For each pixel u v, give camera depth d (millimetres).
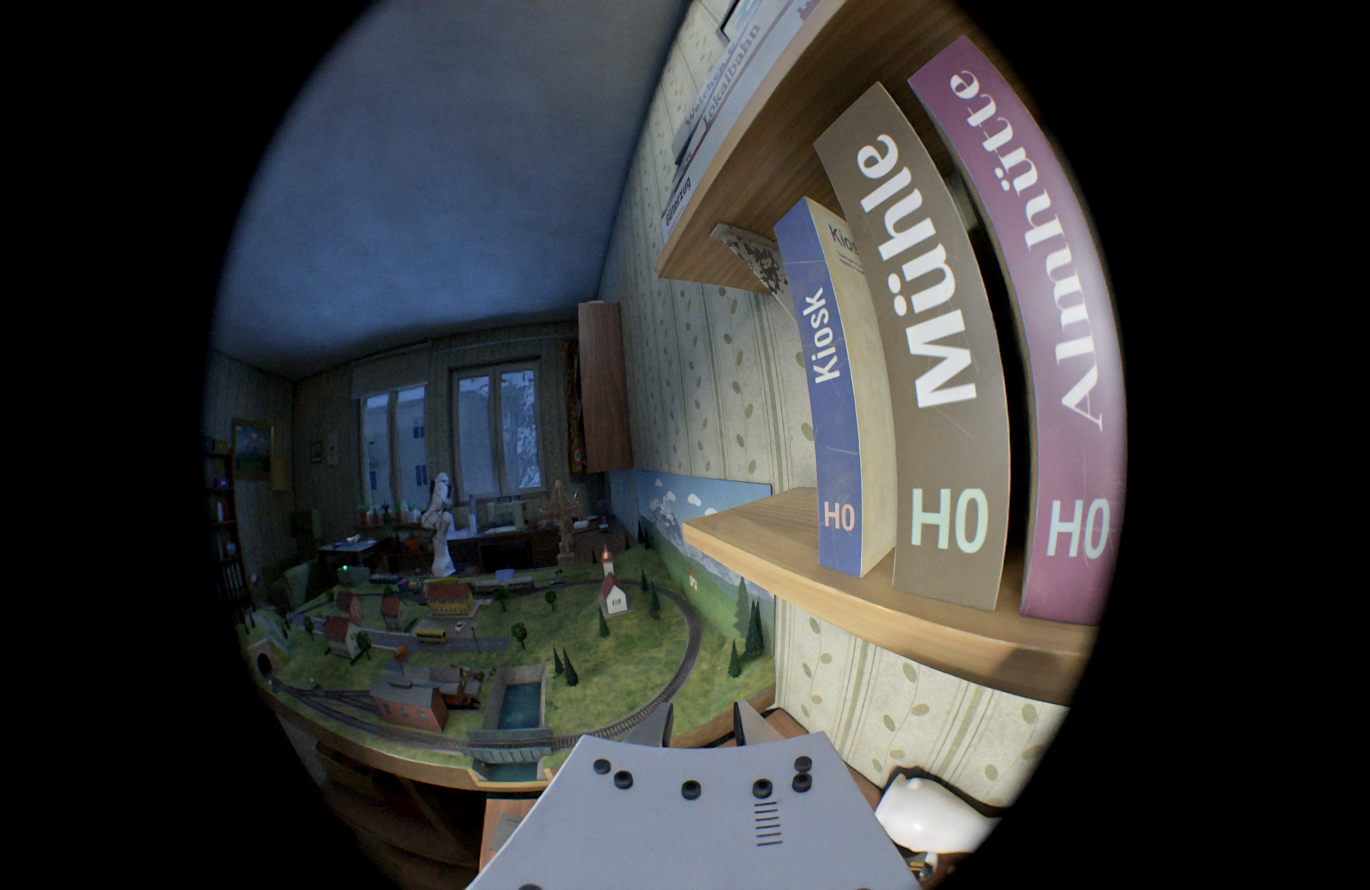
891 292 89
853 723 232
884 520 125
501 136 730
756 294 430
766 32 86
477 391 2443
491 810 170
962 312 58
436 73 310
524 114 676
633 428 1348
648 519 1208
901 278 82
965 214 102
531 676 503
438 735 242
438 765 183
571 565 1212
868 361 126
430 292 1520
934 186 52
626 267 1264
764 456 457
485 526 2288
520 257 1595
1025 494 68
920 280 73
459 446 2329
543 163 961
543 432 2683
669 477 905
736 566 209
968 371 59
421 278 1334
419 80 287
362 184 474
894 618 79
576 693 447
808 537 193
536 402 2653
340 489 1576
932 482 78
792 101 103
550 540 2108
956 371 65
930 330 74
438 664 434
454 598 671
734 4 217
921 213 63
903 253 78
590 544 1523
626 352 1372
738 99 139
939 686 130
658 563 1085
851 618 103
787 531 218
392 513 1943
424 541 1845
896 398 95
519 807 195
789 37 75
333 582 1361
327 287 774
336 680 186
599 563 1223
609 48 504
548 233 1462
